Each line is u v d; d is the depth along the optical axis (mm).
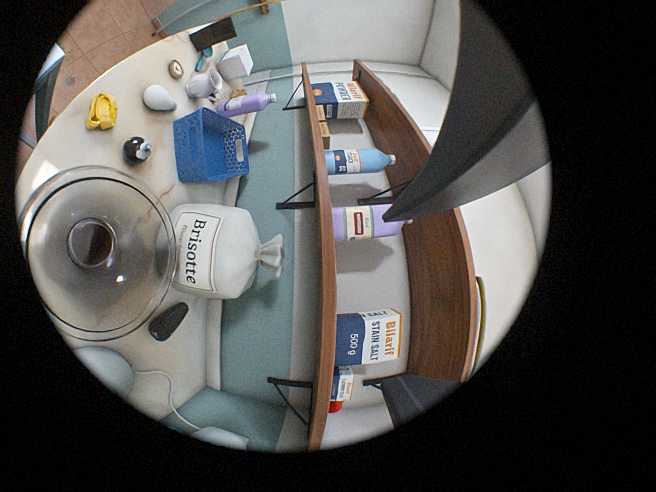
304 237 465
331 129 673
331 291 194
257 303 385
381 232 300
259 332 336
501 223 254
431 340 153
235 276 241
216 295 232
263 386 231
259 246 305
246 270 267
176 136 339
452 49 482
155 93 224
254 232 322
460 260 159
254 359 289
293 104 836
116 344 92
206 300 389
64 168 92
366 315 229
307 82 508
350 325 211
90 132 132
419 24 590
